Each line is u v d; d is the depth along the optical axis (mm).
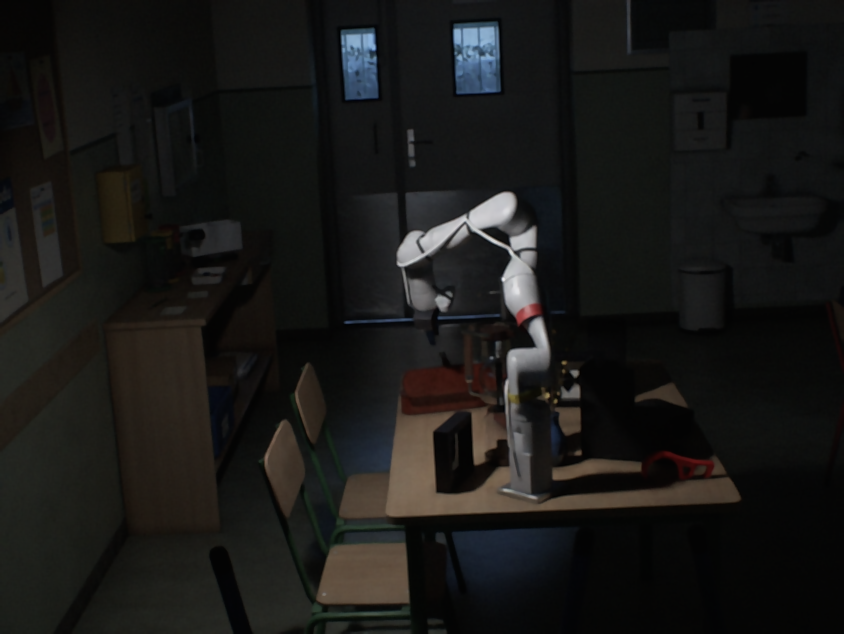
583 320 7378
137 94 5276
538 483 3036
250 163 7214
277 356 6459
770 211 6806
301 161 7205
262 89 7117
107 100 4821
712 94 6929
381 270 7701
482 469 3244
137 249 5166
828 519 4609
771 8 6962
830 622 3874
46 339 3984
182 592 4309
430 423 3616
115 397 4671
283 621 4067
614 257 7296
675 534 4553
